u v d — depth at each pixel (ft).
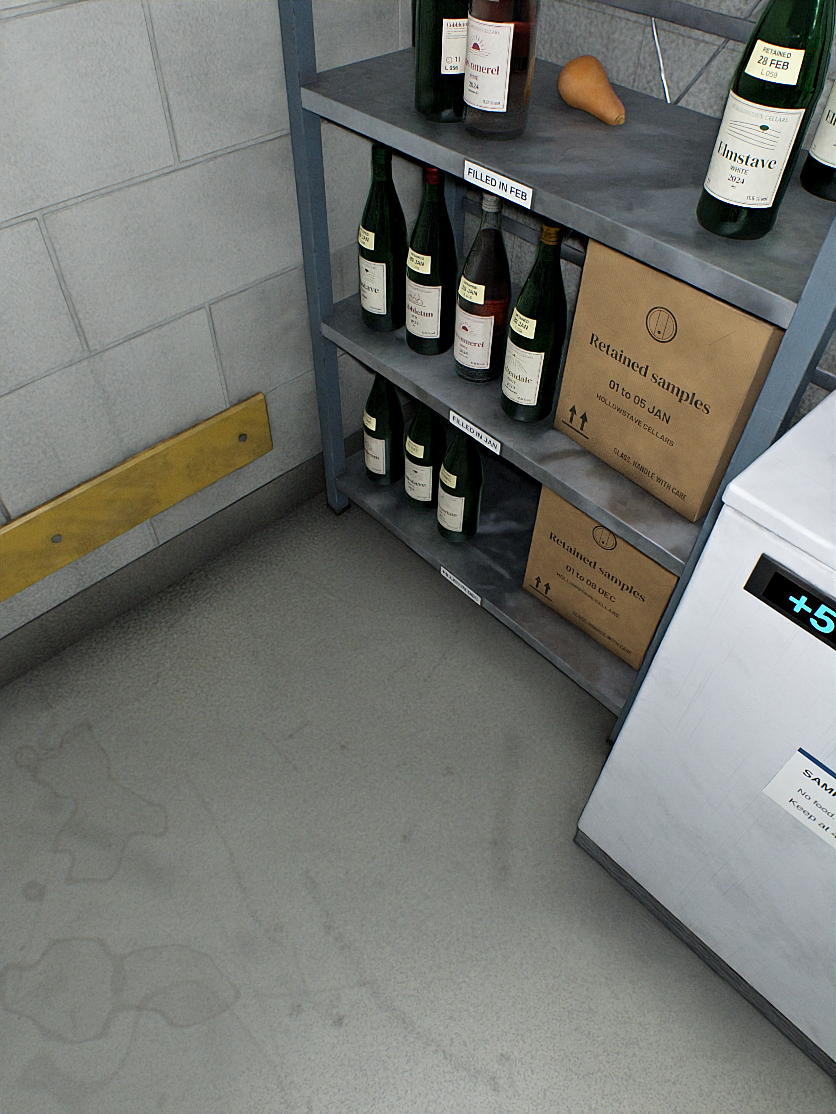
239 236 4.223
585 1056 3.627
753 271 2.561
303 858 4.230
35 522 4.277
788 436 2.244
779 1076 3.573
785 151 2.463
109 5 3.117
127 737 4.685
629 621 4.396
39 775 4.510
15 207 3.324
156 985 3.795
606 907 4.084
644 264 3.088
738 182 2.561
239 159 3.951
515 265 4.999
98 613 5.125
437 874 4.186
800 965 3.115
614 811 3.615
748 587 2.250
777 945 3.167
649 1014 3.748
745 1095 3.522
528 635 4.778
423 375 4.307
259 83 3.783
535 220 4.681
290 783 4.514
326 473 5.697
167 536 5.172
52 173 3.351
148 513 4.843
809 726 2.371
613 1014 3.747
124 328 4.052
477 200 4.942
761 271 2.563
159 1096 3.486
